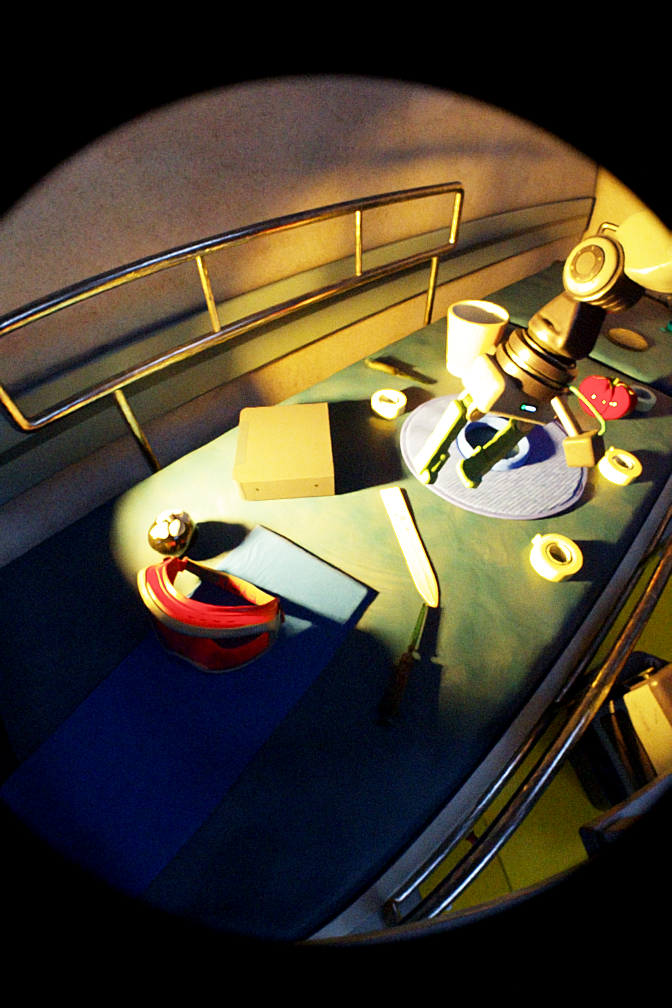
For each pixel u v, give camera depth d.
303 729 0.352
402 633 0.407
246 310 0.679
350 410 0.648
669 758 0.299
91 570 0.470
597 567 0.444
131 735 0.348
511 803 0.309
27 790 0.308
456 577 0.445
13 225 0.385
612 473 0.520
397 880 0.326
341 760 0.335
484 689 0.369
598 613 0.487
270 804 0.313
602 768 0.399
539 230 1.194
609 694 0.456
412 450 0.570
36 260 0.435
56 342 0.515
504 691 0.367
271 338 0.753
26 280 0.441
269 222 0.521
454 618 0.414
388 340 1.043
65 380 0.537
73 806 0.305
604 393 0.569
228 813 0.309
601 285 0.232
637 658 0.483
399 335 1.063
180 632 0.343
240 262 0.636
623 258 0.218
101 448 0.664
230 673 0.385
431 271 0.836
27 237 0.409
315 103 0.529
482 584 0.438
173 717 0.359
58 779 0.319
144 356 0.602
